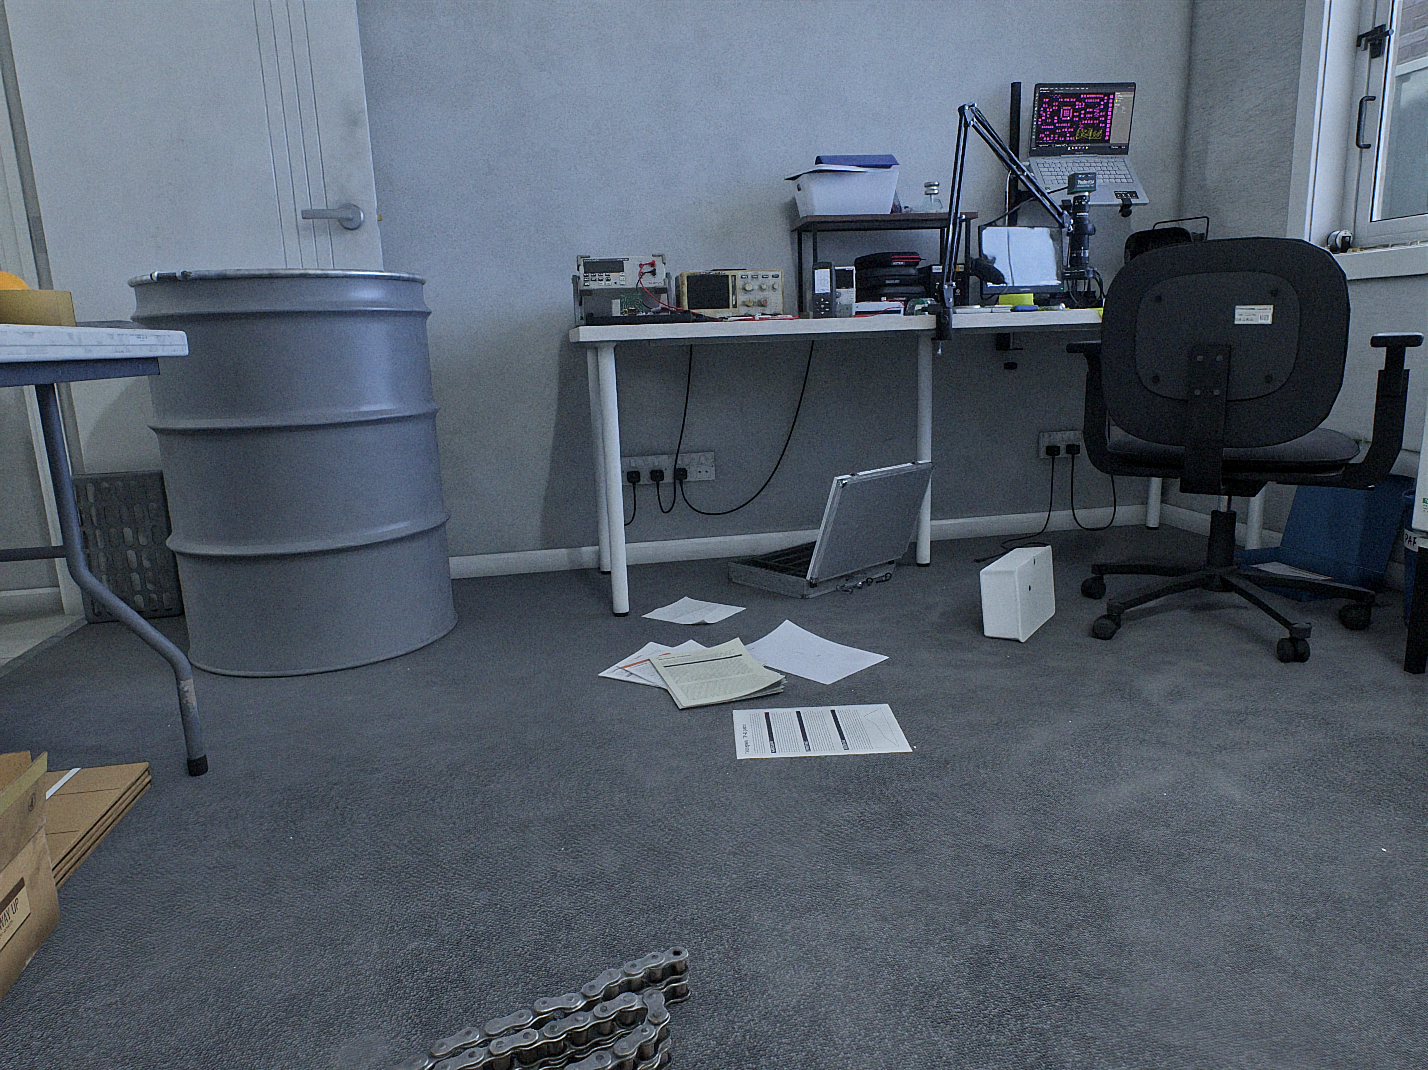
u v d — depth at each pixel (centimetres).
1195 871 120.6
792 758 156.8
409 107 260.3
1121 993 99.1
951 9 283.8
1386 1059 89.1
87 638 238.7
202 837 138.0
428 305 271.2
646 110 272.5
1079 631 216.4
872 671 195.7
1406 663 184.9
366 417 202.6
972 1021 95.9
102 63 233.5
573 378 283.1
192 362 192.6
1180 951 105.4
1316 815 133.0
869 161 265.7
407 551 216.0
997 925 111.1
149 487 254.3
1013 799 140.6
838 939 109.6
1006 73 290.8
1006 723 167.6
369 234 252.8
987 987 100.7
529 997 101.7
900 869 123.4
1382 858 121.9
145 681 205.4
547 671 202.6
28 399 248.8
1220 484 185.5
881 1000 99.3
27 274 241.8
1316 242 260.5
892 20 281.1
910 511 262.9
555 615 244.1
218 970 108.0
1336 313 170.9
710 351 289.6
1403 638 204.0
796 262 289.4
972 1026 95.2
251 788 153.0
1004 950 106.6
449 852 131.5
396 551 213.3
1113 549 293.7
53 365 119.7
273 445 195.7
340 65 243.8
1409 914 110.4
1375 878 117.7
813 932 111.0
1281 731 160.4
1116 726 164.7
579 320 249.4
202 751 158.7
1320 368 174.4
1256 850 124.8
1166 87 301.7
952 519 315.7
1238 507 294.5
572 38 265.0
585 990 93.9
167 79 236.9
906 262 269.6
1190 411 184.7
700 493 297.6
